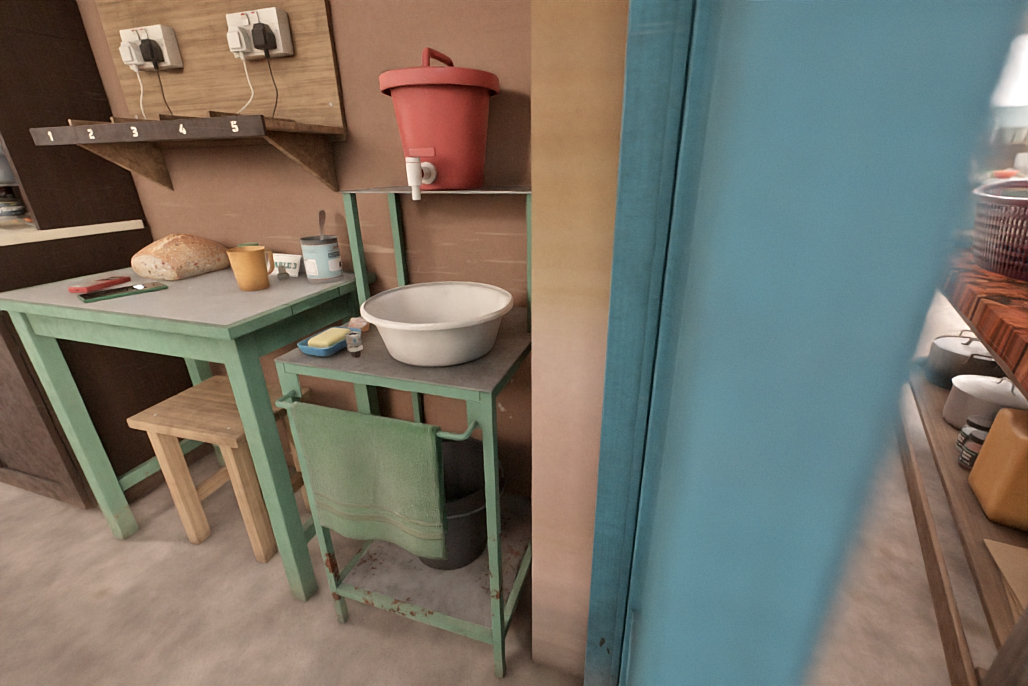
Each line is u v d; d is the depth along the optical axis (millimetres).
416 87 784
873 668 964
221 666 988
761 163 69
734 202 72
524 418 1240
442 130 815
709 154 90
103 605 1131
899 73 60
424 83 763
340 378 780
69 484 1317
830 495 84
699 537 97
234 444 1066
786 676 103
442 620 954
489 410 704
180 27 1114
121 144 1196
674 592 105
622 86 533
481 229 1076
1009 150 3976
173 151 1283
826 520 86
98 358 1330
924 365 72
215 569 1227
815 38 61
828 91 63
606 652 844
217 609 1116
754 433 85
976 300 1101
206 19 1084
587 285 635
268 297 997
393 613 1099
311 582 1139
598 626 825
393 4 953
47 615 1108
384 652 1011
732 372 82
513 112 956
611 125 551
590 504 777
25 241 1146
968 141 60
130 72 1211
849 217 68
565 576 860
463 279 1141
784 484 86
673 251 503
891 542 1278
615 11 508
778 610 98
